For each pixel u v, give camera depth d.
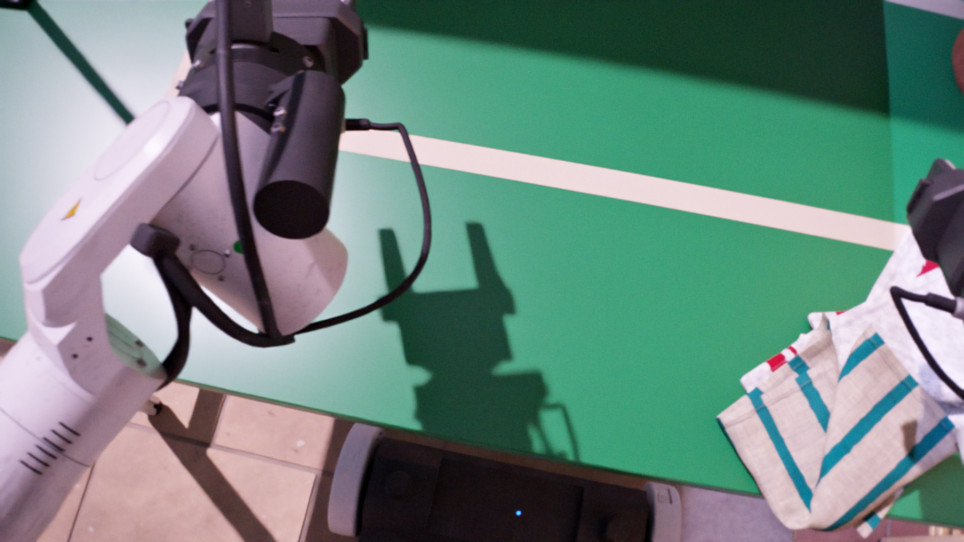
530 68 0.758
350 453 1.171
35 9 0.798
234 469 1.348
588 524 1.111
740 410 0.601
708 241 0.683
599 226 0.689
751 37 0.774
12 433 0.294
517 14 0.785
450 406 0.625
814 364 0.614
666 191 0.702
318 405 0.626
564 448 0.612
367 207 0.697
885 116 0.737
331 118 0.343
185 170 0.300
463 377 0.635
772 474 0.584
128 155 0.299
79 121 0.738
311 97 0.344
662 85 0.750
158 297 0.663
